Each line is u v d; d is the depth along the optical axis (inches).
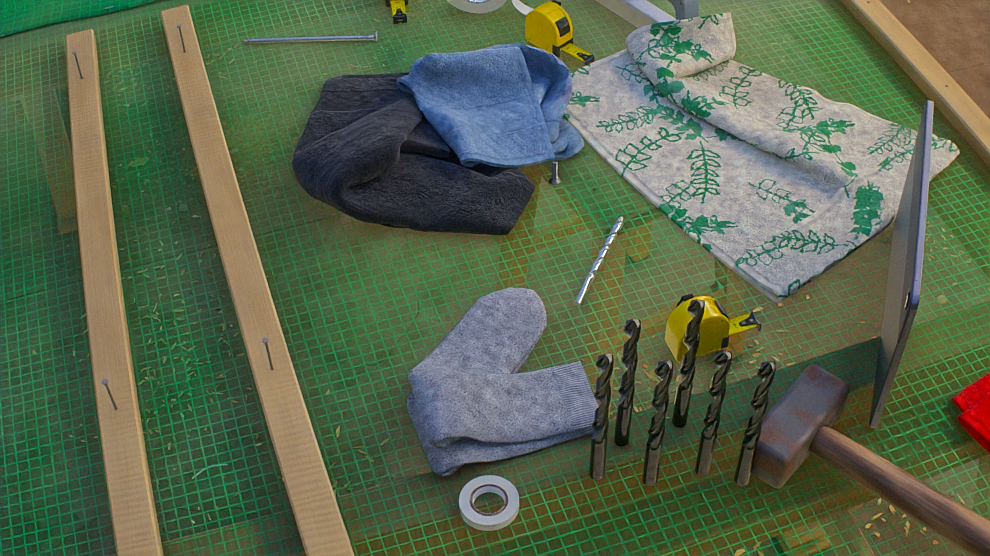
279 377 40.97
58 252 90.79
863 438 45.63
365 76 53.13
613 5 56.00
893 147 49.04
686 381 38.33
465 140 47.67
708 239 45.89
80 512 74.51
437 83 49.85
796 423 37.91
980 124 49.14
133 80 54.12
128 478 38.18
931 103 41.32
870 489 37.16
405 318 85.30
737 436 40.49
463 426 38.25
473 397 39.32
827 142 48.91
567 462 39.28
